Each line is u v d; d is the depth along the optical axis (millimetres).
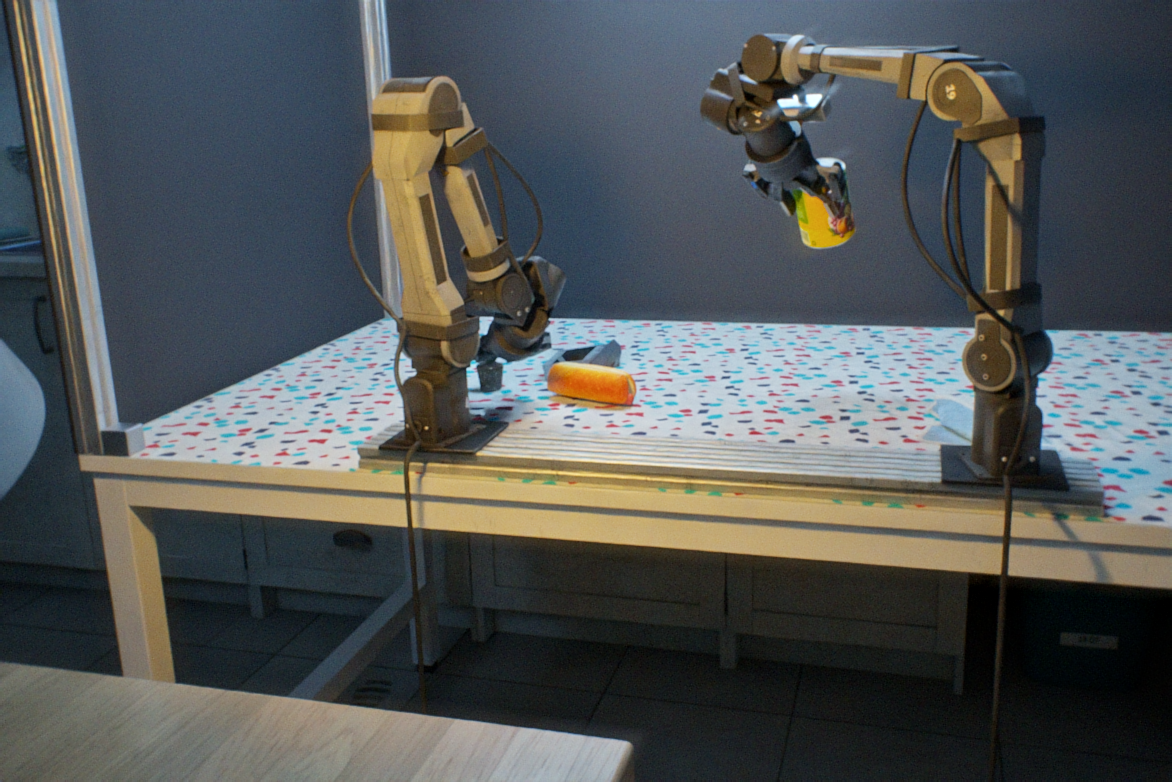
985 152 1172
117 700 730
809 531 1284
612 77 2172
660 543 1338
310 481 1440
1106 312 2037
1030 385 1132
